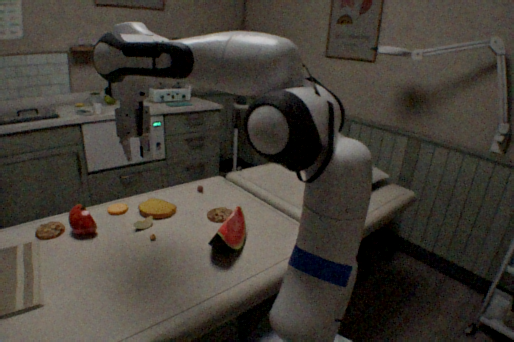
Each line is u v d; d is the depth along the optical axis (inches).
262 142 16.09
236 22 115.38
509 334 51.59
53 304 24.79
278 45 17.28
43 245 32.47
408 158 78.89
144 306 26.38
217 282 30.42
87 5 79.08
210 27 108.85
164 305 26.82
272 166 63.41
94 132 73.65
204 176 102.86
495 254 65.71
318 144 15.98
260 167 62.44
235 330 46.13
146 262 32.15
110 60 20.79
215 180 54.72
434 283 73.15
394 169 82.68
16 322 22.09
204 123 95.82
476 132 64.66
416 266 79.66
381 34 77.04
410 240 82.98
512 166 59.37
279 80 17.76
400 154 80.41
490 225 65.73
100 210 41.33
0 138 58.86
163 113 84.63
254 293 30.51
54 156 68.75
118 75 21.40
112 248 33.75
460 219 71.07
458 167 69.23
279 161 16.60
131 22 24.56
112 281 28.77
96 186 78.70
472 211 68.43
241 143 135.09
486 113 62.08
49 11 72.76
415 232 81.36
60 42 77.89
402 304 66.06
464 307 65.01
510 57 55.47
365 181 17.17
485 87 60.99
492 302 61.37
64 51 79.54
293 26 99.23
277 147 15.88
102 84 90.56
